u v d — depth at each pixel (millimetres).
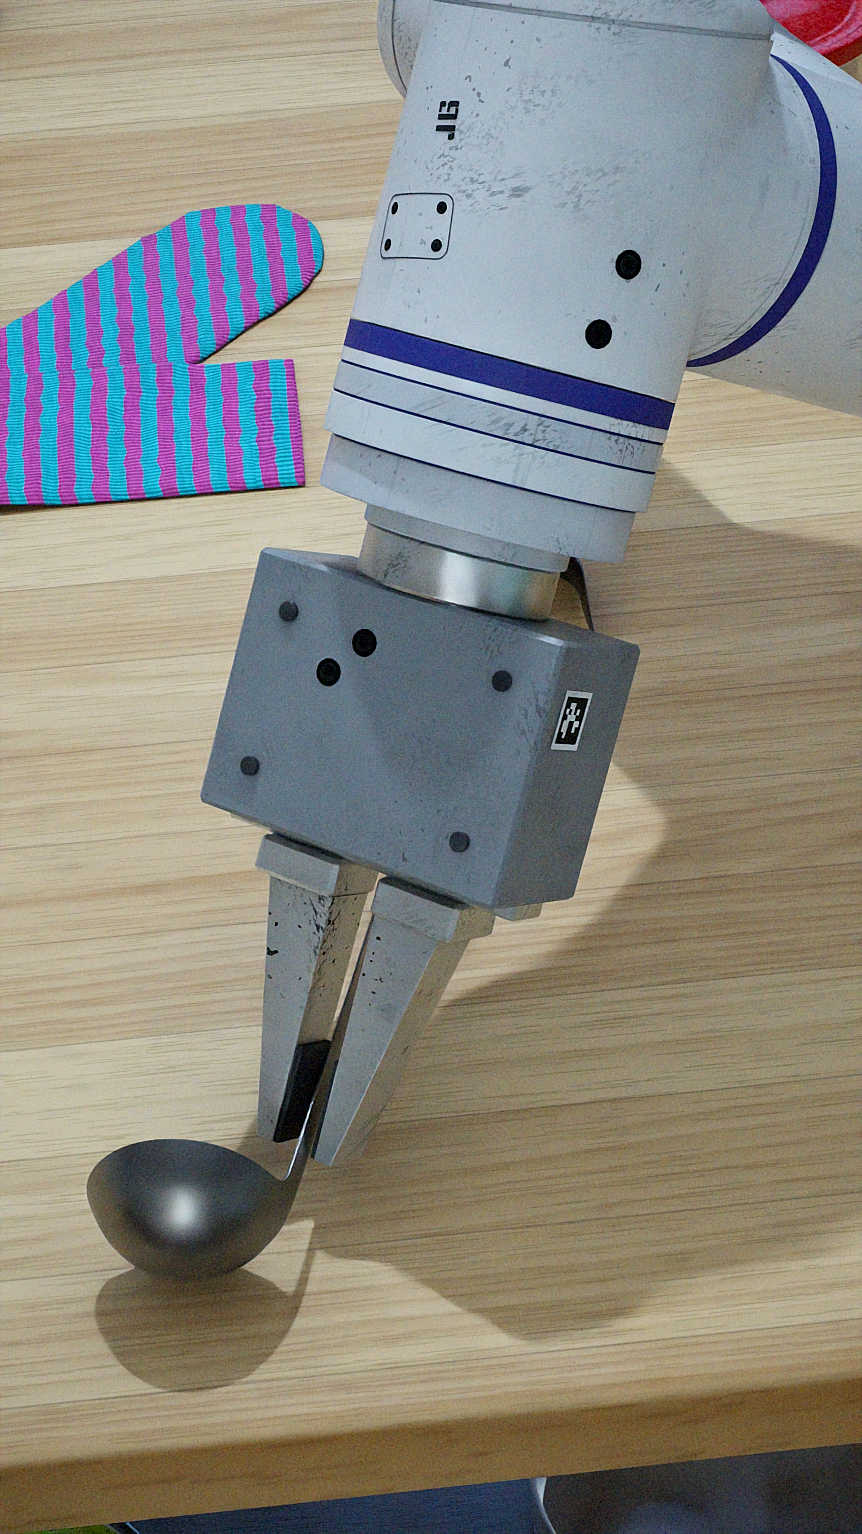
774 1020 913
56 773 1002
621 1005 919
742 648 1034
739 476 1101
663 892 953
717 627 1042
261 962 938
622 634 1041
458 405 777
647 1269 848
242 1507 842
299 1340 836
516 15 765
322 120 1285
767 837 968
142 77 1315
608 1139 882
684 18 763
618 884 956
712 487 1097
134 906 957
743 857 962
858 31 1182
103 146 1277
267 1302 845
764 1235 855
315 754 826
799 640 1036
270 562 833
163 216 1237
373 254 803
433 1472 838
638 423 794
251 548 1082
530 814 800
